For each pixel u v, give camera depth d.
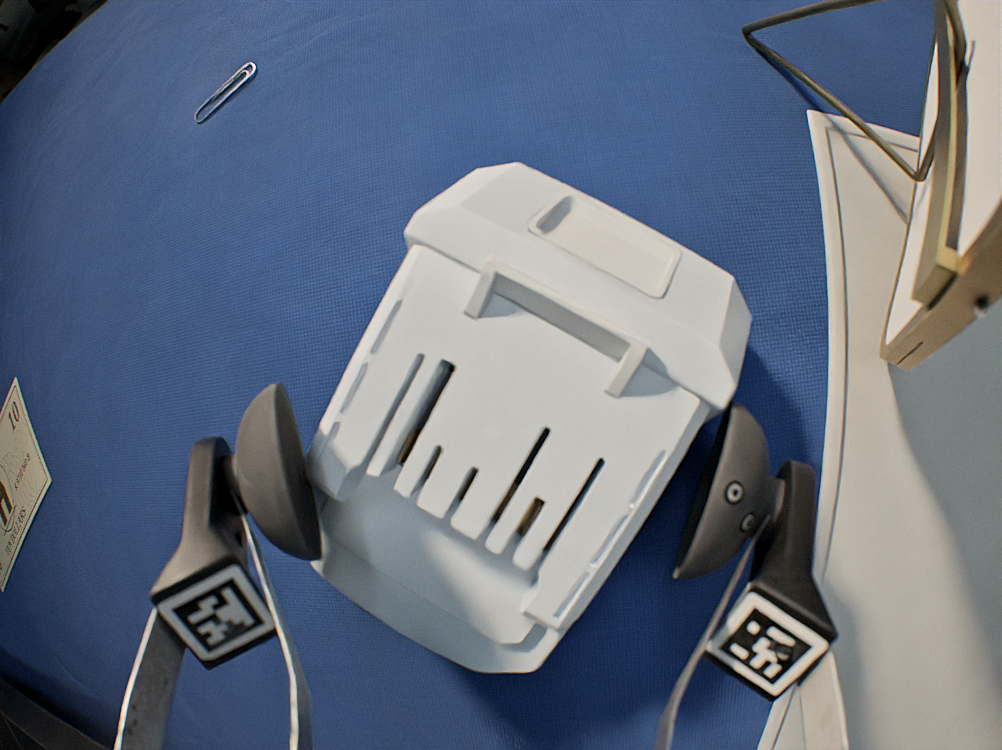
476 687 0.151
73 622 0.186
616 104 0.142
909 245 0.117
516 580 0.117
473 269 0.104
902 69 0.123
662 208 0.140
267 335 0.160
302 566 0.159
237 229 0.162
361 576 0.126
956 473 0.124
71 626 0.187
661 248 0.114
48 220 0.184
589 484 0.108
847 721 0.129
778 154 0.134
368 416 0.108
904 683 0.125
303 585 0.159
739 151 0.136
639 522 0.101
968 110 0.056
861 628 0.130
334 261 0.156
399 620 0.124
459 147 0.149
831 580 0.132
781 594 0.072
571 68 0.143
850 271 0.130
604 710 0.145
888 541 0.128
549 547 0.108
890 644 0.127
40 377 0.184
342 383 0.110
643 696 0.143
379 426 0.108
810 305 0.134
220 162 0.163
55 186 0.183
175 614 0.072
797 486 0.090
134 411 0.171
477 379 0.104
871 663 0.128
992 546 0.119
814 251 0.133
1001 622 0.116
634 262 0.110
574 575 0.102
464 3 0.148
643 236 0.114
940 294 0.064
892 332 0.112
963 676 0.119
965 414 0.123
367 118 0.154
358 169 0.154
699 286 0.107
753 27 0.122
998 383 0.120
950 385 0.124
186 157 0.166
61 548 0.184
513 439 0.103
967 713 0.117
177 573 0.072
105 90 0.178
